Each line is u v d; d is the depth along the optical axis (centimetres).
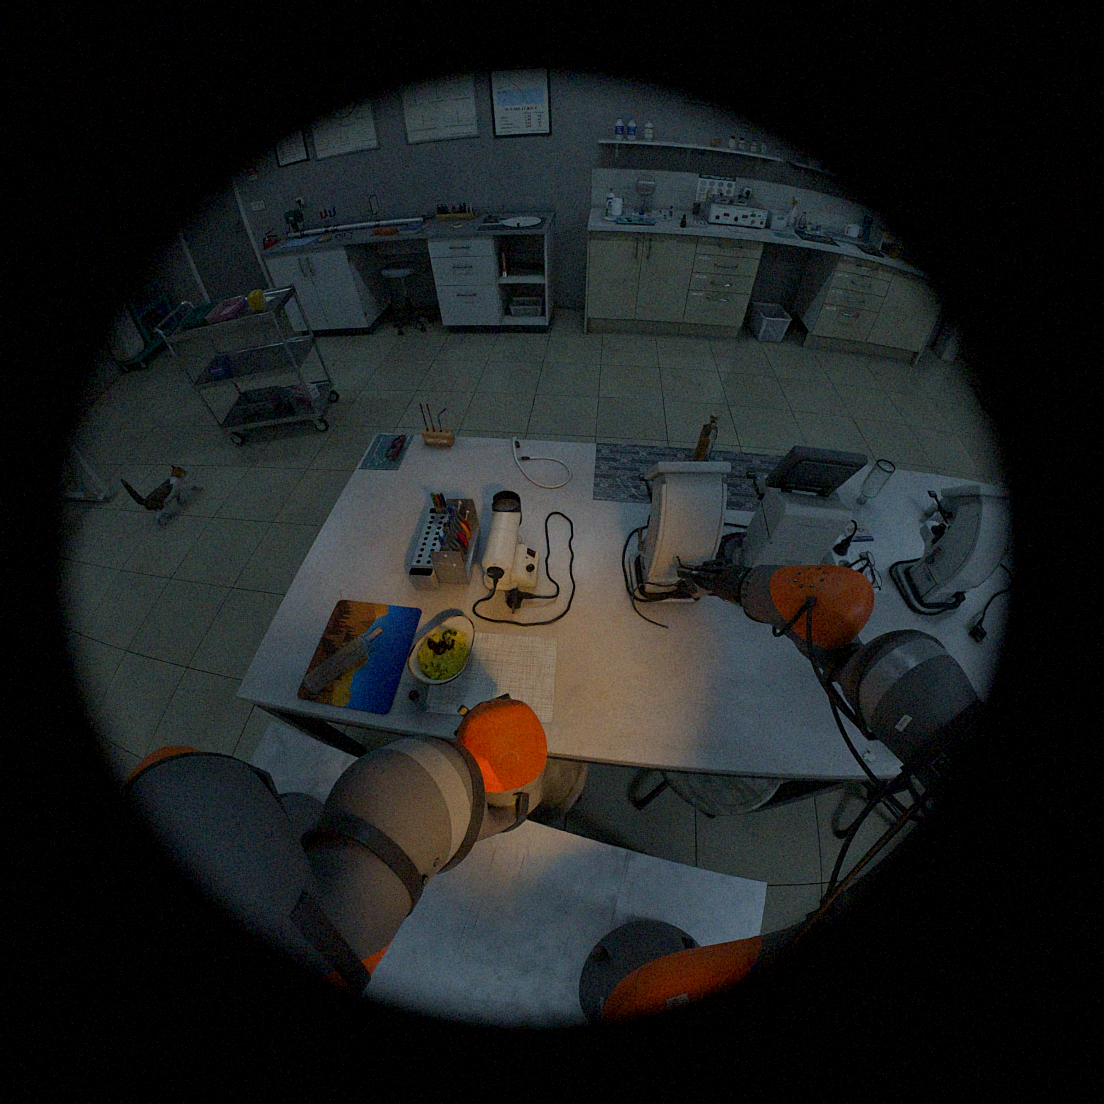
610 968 57.8
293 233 335.4
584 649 100.1
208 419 310.3
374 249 358.9
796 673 93.4
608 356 331.7
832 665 61.2
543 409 290.0
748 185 286.6
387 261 376.3
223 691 173.4
